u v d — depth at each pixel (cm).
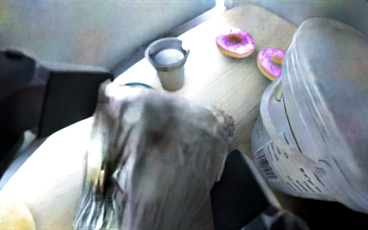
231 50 31.8
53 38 24.1
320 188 11.4
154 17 35.7
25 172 32.5
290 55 11.6
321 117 8.1
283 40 34.6
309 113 9.3
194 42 38.0
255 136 24.4
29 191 30.4
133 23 33.6
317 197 13.5
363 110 6.8
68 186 29.4
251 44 31.2
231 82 31.9
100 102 5.1
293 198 21.7
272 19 38.6
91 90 5.5
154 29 38.9
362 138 6.4
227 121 5.3
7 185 32.2
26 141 35.4
